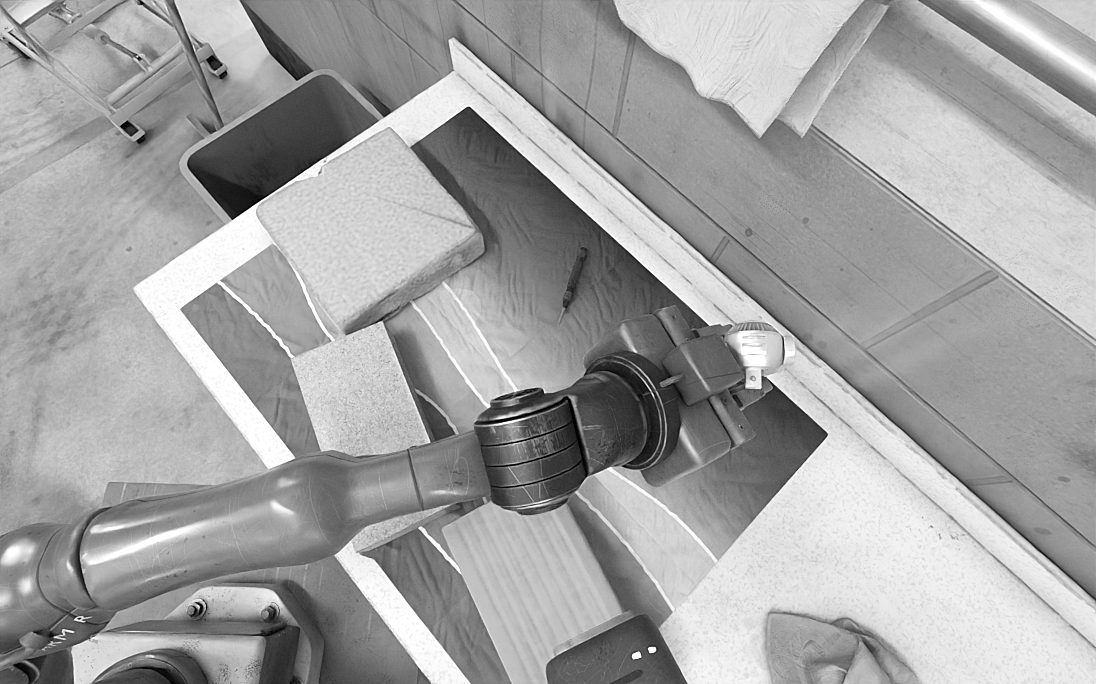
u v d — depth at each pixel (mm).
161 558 242
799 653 625
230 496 249
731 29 352
